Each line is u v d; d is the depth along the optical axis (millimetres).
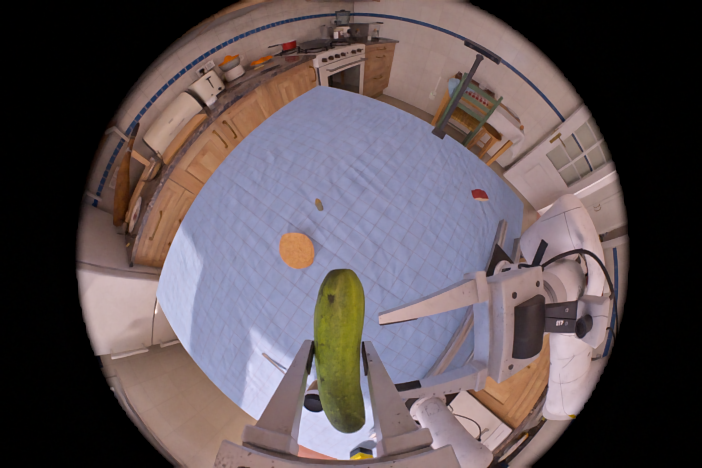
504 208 482
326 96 567
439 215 466
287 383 81
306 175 482
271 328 407
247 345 395
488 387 609
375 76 1067
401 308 122
